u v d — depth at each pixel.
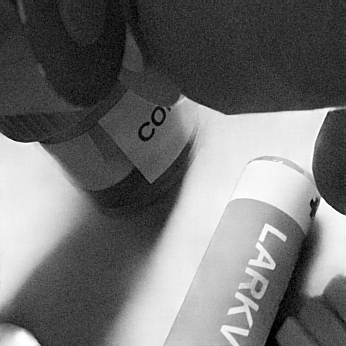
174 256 0.150
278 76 0.056
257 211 0.123
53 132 0.147
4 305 0.173
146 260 0.155
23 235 0.187
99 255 0.165
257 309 0.117
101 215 0.173
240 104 0.065
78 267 0.166
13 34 0.057
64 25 0.062
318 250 0.130
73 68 0.063
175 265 0.149
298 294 0.127
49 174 0.198
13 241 0.188
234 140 0.162
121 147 0.153
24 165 0.209
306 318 0.062
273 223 0.122
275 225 0.122
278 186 0.125
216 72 0.061
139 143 0.154
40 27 0.058
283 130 0.155
